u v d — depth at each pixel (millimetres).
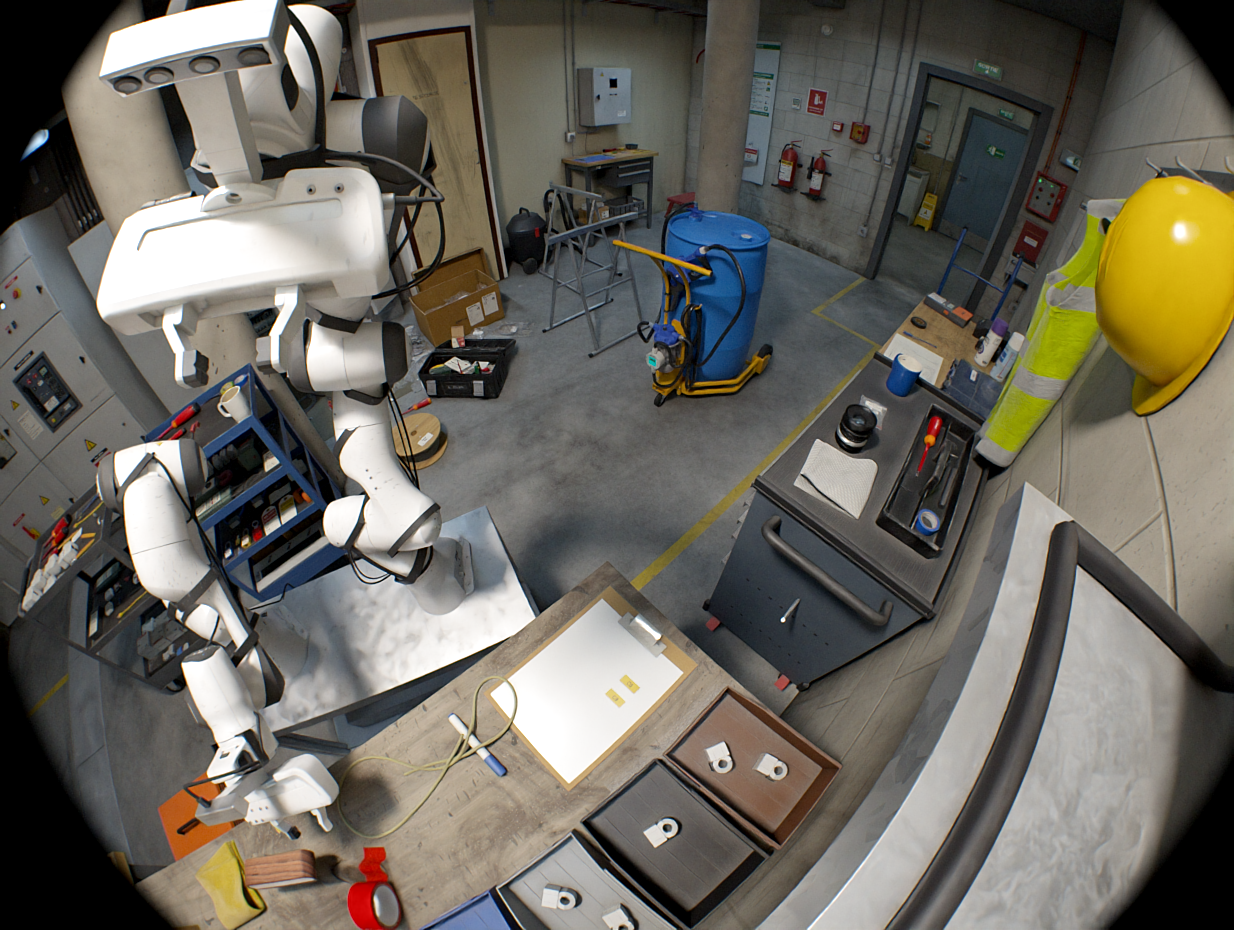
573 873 430
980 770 77
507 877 416
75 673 758
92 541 609
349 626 859
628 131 3614
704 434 2161
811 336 2832
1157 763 52
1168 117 255
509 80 2534
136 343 1429
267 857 294
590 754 573
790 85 2988
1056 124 1588
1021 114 3249
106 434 1238
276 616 776
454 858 426
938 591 655
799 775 538
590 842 471
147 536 328
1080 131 1469
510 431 2154
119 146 429
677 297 1921
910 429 961
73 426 1023
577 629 727
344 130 237
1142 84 364
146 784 623
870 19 2088
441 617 906
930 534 741
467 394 2299
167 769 726
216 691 322
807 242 3915
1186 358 198
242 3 62
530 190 3343
